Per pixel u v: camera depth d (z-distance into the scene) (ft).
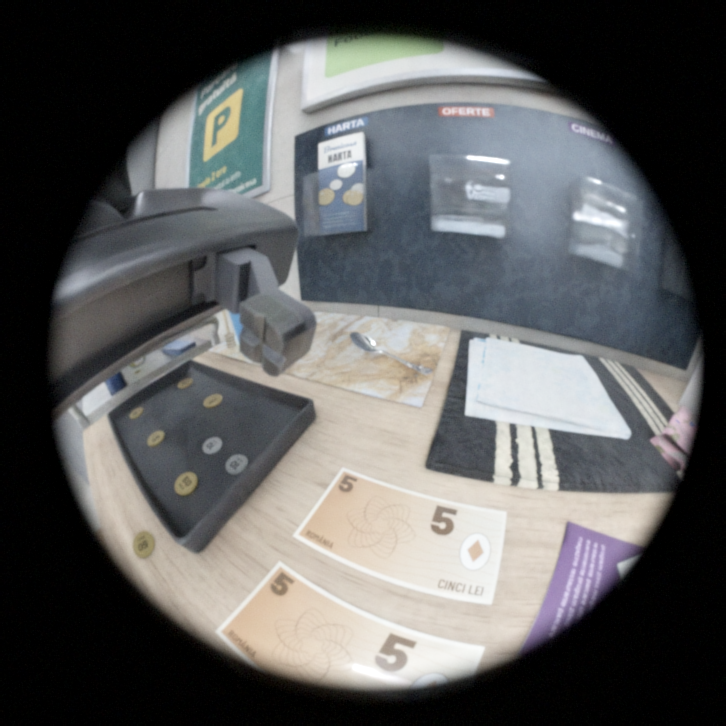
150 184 1.934
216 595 0.214
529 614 0.177
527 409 0.652
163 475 0.425
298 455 0.580
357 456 0.584
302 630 0.194
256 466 0.464
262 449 0.573
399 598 0.262
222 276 0.224
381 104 0.872
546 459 0.494
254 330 0.183
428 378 0.906
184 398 0.759
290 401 0.731
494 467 0.505
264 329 0.181
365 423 0.700
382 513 0.432
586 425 0.546
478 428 0.639
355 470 0.543
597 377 0.779
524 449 0.541
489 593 0.241
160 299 0.181
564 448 0.512
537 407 0.668
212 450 0.538
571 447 0.508
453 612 0.223
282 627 0.192
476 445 0.580
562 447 0.517
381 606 0.249
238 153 1.353
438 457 0.556
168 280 0.179
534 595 0.208
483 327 1.365
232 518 0.384
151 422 0.604
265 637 0.166
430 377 0.912
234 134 1.251
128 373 1.411
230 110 1.101
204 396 0.780
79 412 0.657
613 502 0.312
